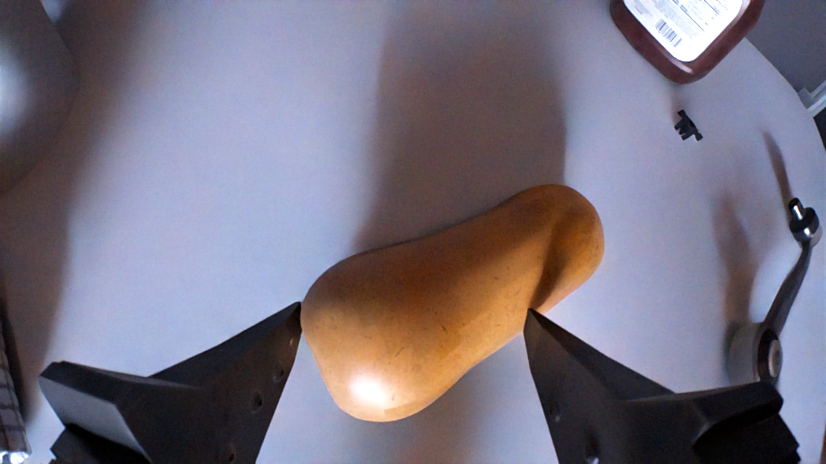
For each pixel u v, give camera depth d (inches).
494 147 7.63
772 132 11.16
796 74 14.04
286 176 6.71
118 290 5.52
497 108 8.02
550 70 8.82
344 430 5.46
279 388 4.18
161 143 6.55
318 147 7.01
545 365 4.05
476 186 7.24
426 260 4.51
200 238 6.09
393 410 4.03
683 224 7.92
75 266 5.47
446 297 4.26
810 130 13.64
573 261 5.06
